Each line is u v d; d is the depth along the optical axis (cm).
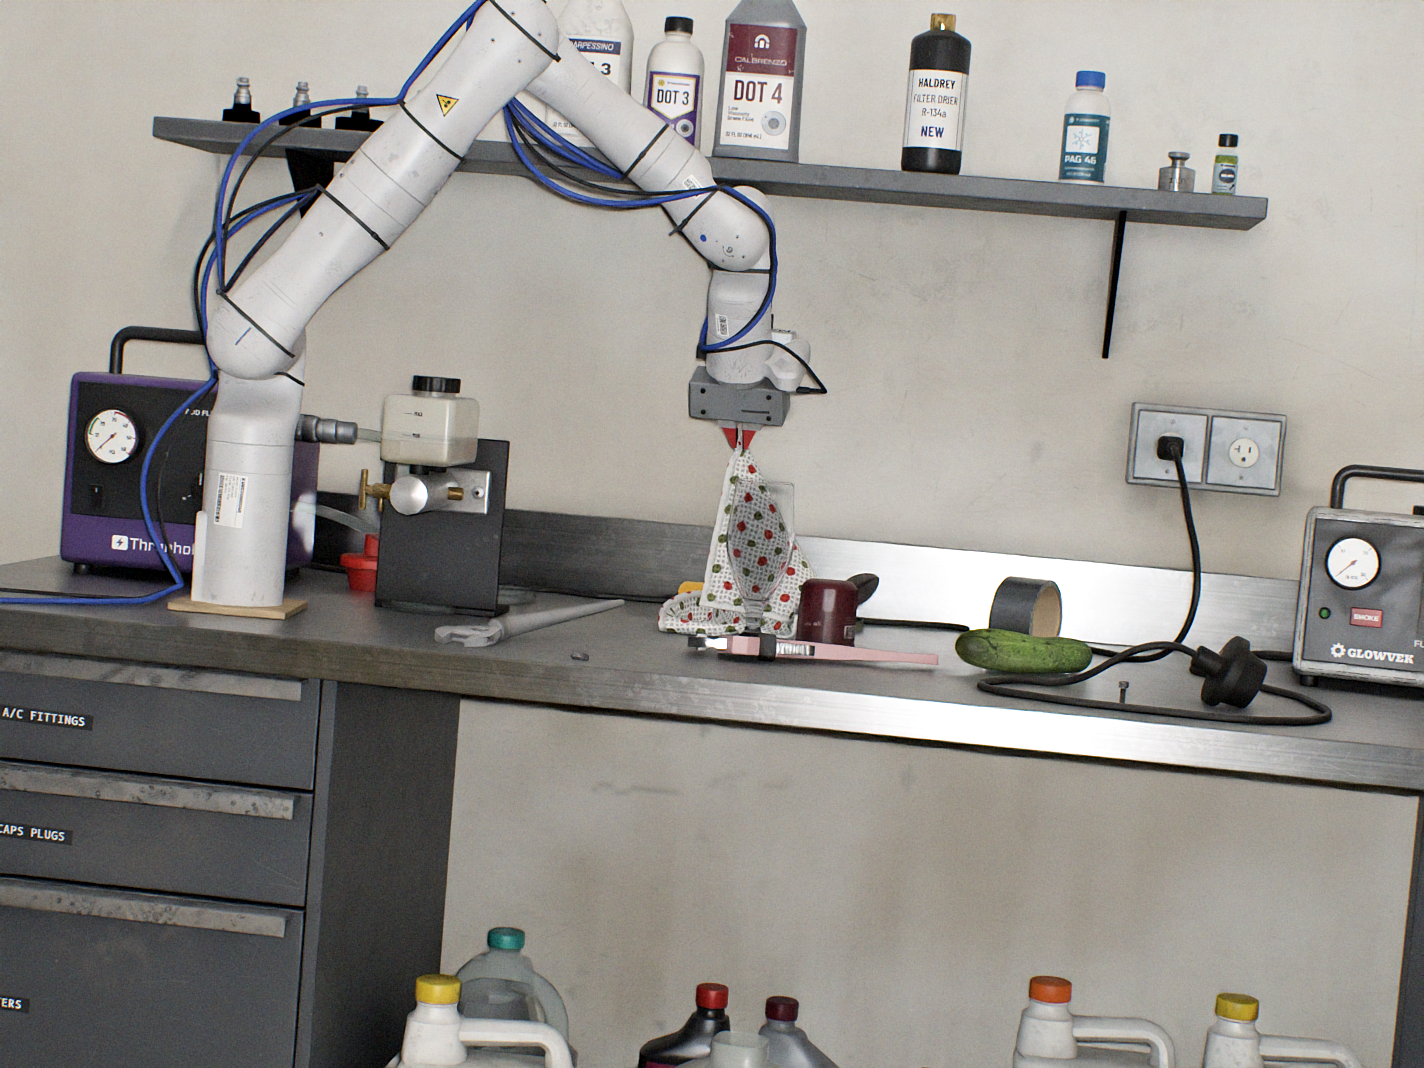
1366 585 271.8
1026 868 311.2
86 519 287.0
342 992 264.6
